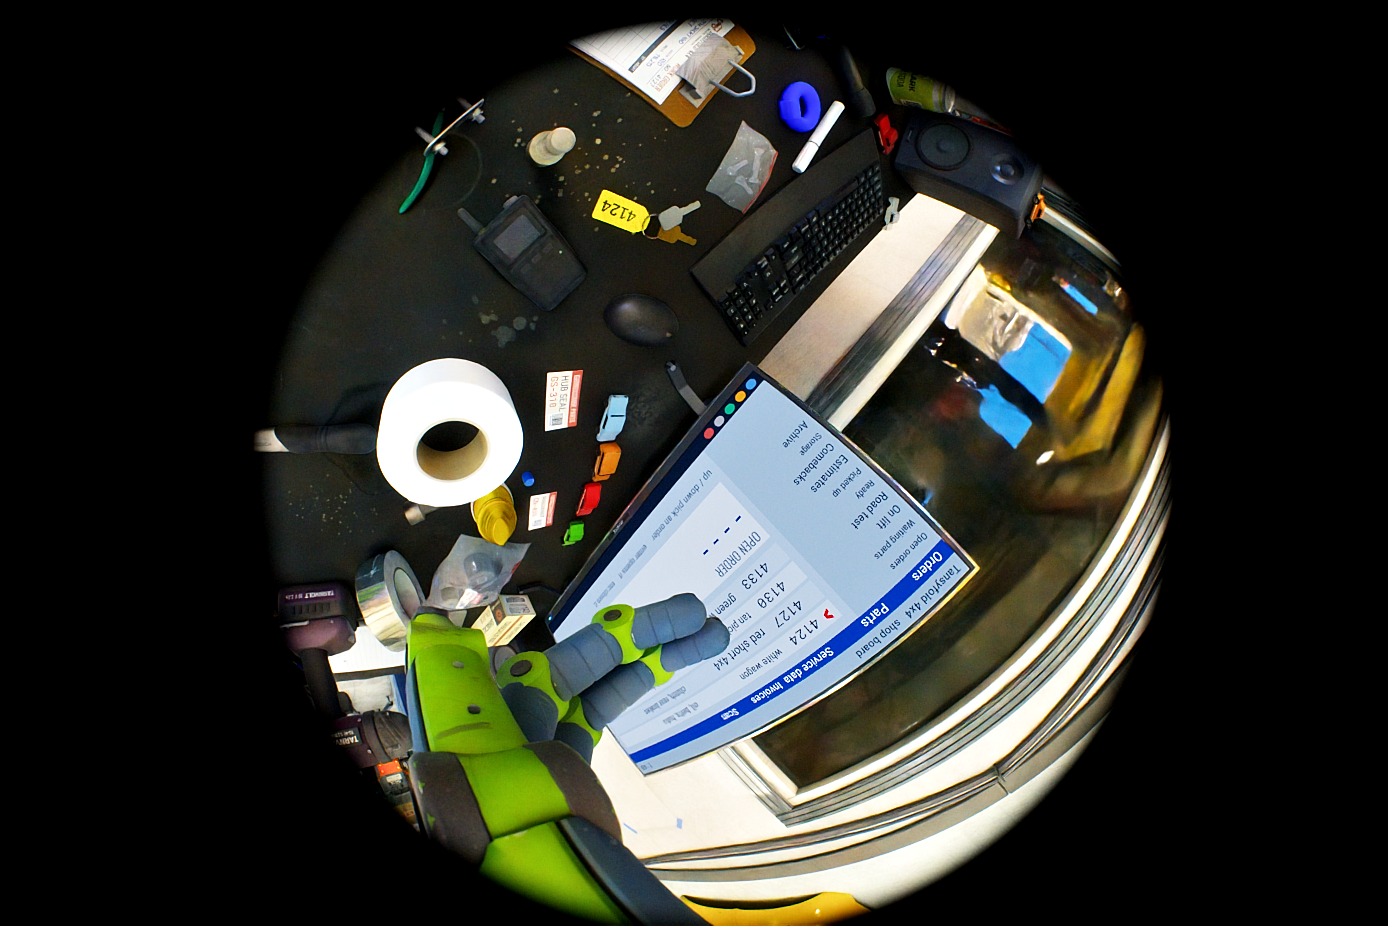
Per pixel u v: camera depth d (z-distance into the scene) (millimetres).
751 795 709
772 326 506
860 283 761
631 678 84
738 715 381
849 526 352
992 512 2194
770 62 133
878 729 1165
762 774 722
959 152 219
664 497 486
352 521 213
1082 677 321
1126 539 329
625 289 297
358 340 137
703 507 451
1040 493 1493
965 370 2468
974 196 254
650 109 149
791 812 620
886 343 701
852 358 749
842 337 779
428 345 193
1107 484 765
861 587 335
